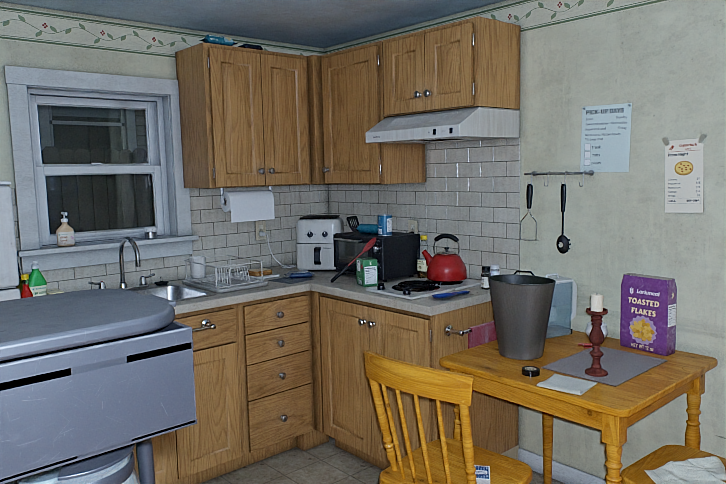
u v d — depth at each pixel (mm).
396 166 3270
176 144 3355
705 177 2364
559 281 2657
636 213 2571
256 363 3065
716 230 2351
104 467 572
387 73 3111
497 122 2830
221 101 3168
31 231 2916
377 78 3177
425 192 3433
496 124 2827
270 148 3378
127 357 536
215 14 3078
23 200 2886
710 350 2405
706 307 2402
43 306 603
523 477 2073
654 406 2130
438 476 2092
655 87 2471
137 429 546
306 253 3547
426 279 3188
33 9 2879
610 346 2537
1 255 2223
